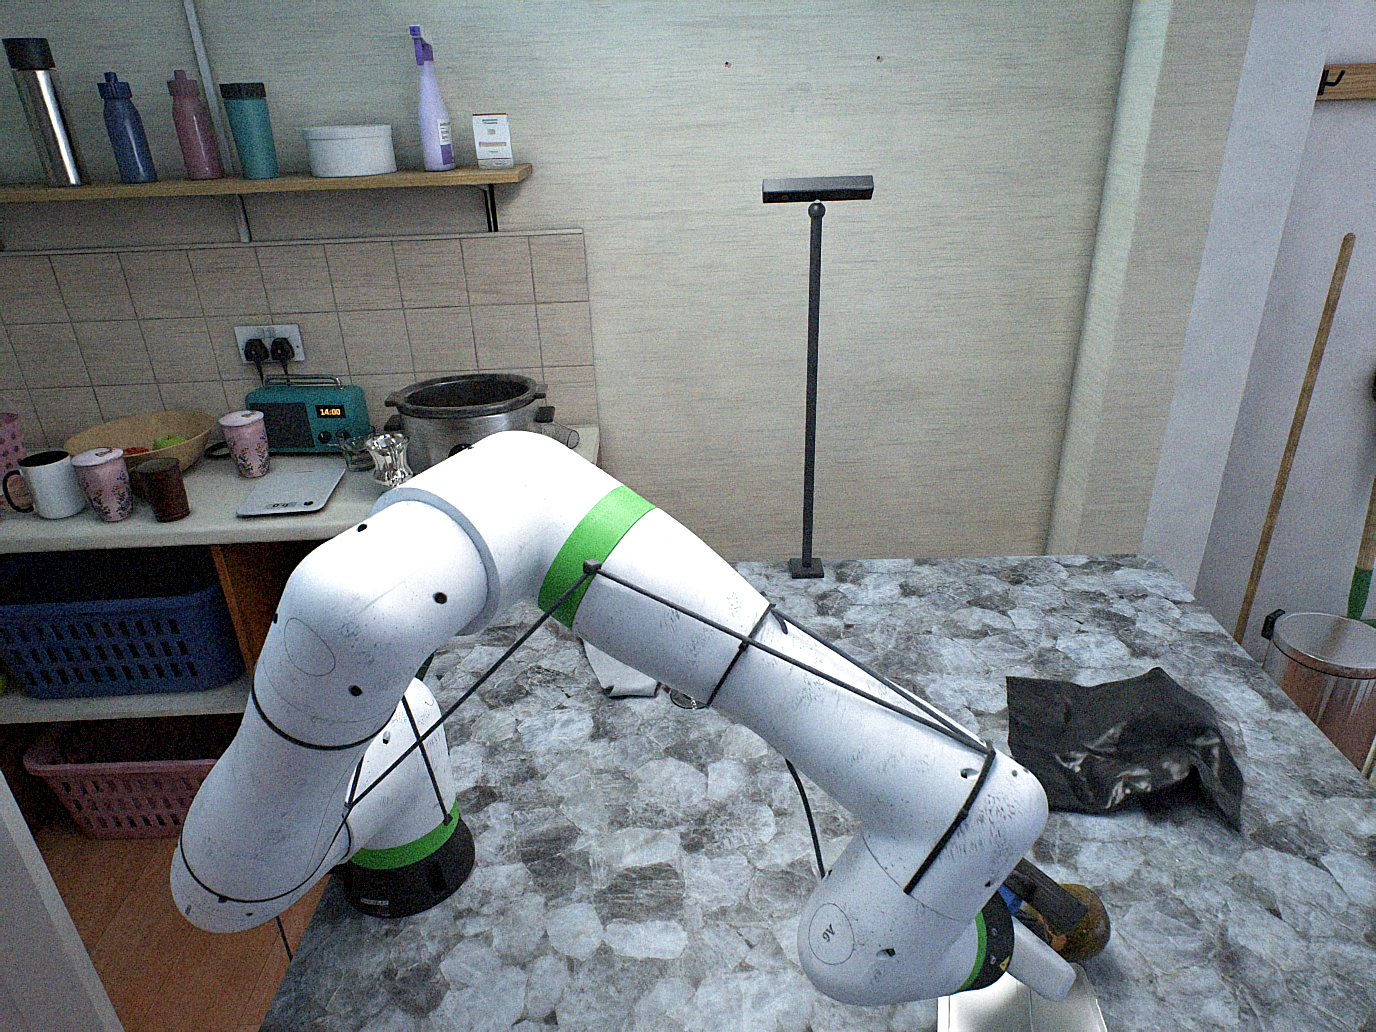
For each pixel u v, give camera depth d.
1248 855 1.053
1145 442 2.120
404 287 2.060
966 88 1.922
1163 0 1.750
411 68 1.873
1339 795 1.133
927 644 1.463
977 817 0.637
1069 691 1.327
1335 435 2.302
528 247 2.031
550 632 1.534
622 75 1.891
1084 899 0.907
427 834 1.001
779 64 1.891
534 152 1.951
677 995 0.916
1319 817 1.102
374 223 2.005
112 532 1.770
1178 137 1.828
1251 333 2.012
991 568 1.679
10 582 2.234
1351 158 2.008
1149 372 2.045
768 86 1.909
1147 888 1.016
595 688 1.387
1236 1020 0.872
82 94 1.875
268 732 0.638
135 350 2.104
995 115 1.947
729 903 1.017
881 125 1.949
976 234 2.055
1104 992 0.903
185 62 1.855
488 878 1.061
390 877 1.000
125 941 1.986
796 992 0.915
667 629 0.677
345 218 1.998
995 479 2.326
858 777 0.656
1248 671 1.370
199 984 1.883
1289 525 2.412
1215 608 2.521
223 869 0.746
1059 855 1.062
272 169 1.827
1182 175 1.860
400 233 2.016
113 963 1.937
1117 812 1.120
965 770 0.647
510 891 1.042
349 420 2.037
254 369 2.133
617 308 2.104
